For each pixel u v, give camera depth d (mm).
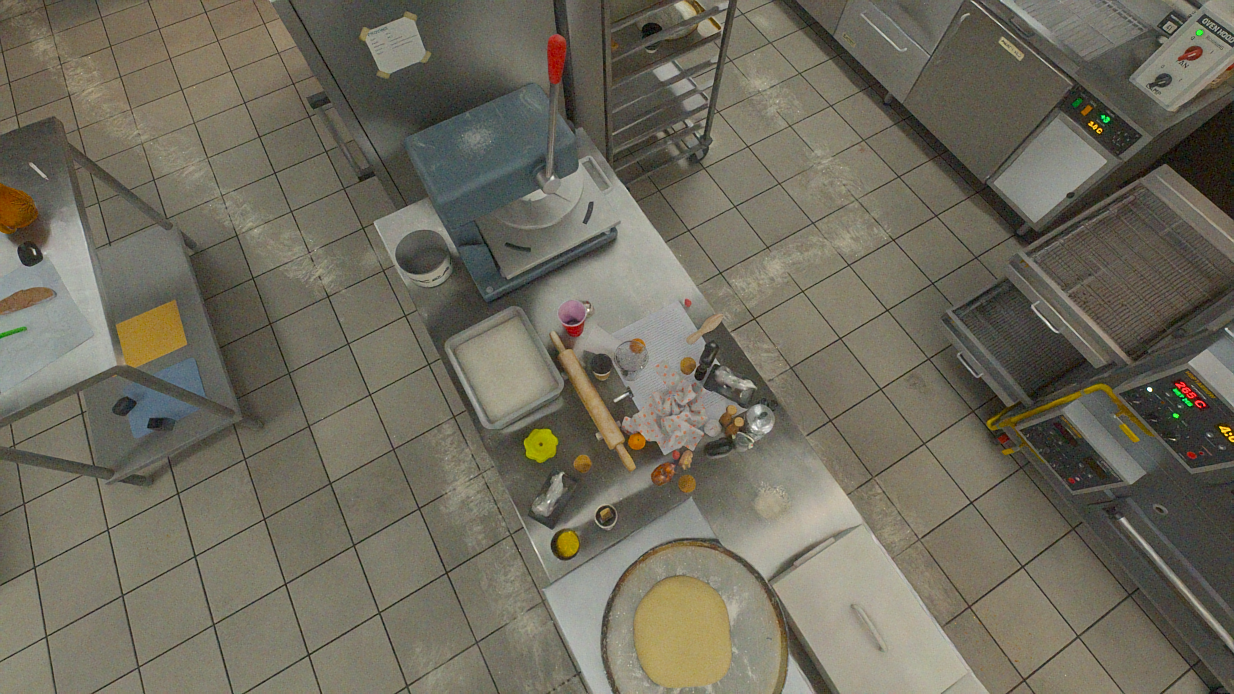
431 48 1761
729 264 2998
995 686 2249
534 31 1904
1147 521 2050
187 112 3425
